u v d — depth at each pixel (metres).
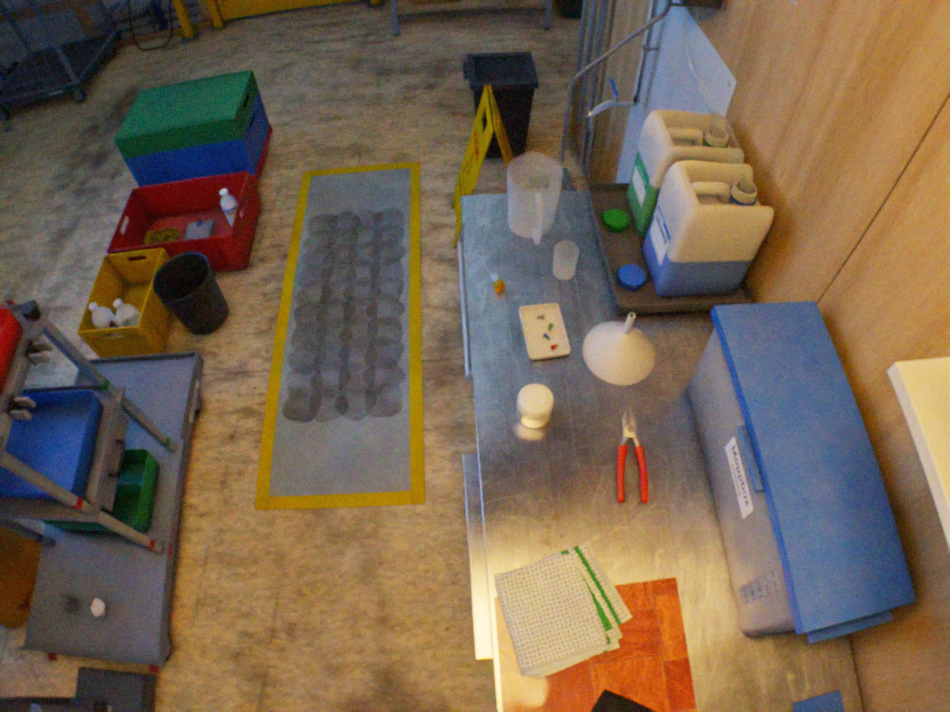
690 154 1.053
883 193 0.712
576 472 0.980
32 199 2.742
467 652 1.617
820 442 0.751
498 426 1.027
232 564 1.747
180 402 1.869
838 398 0.787
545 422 1.018
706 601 0.857
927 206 0.623
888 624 0.711
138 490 1.620
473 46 3.343
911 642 0.654
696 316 1.150
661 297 1.170
